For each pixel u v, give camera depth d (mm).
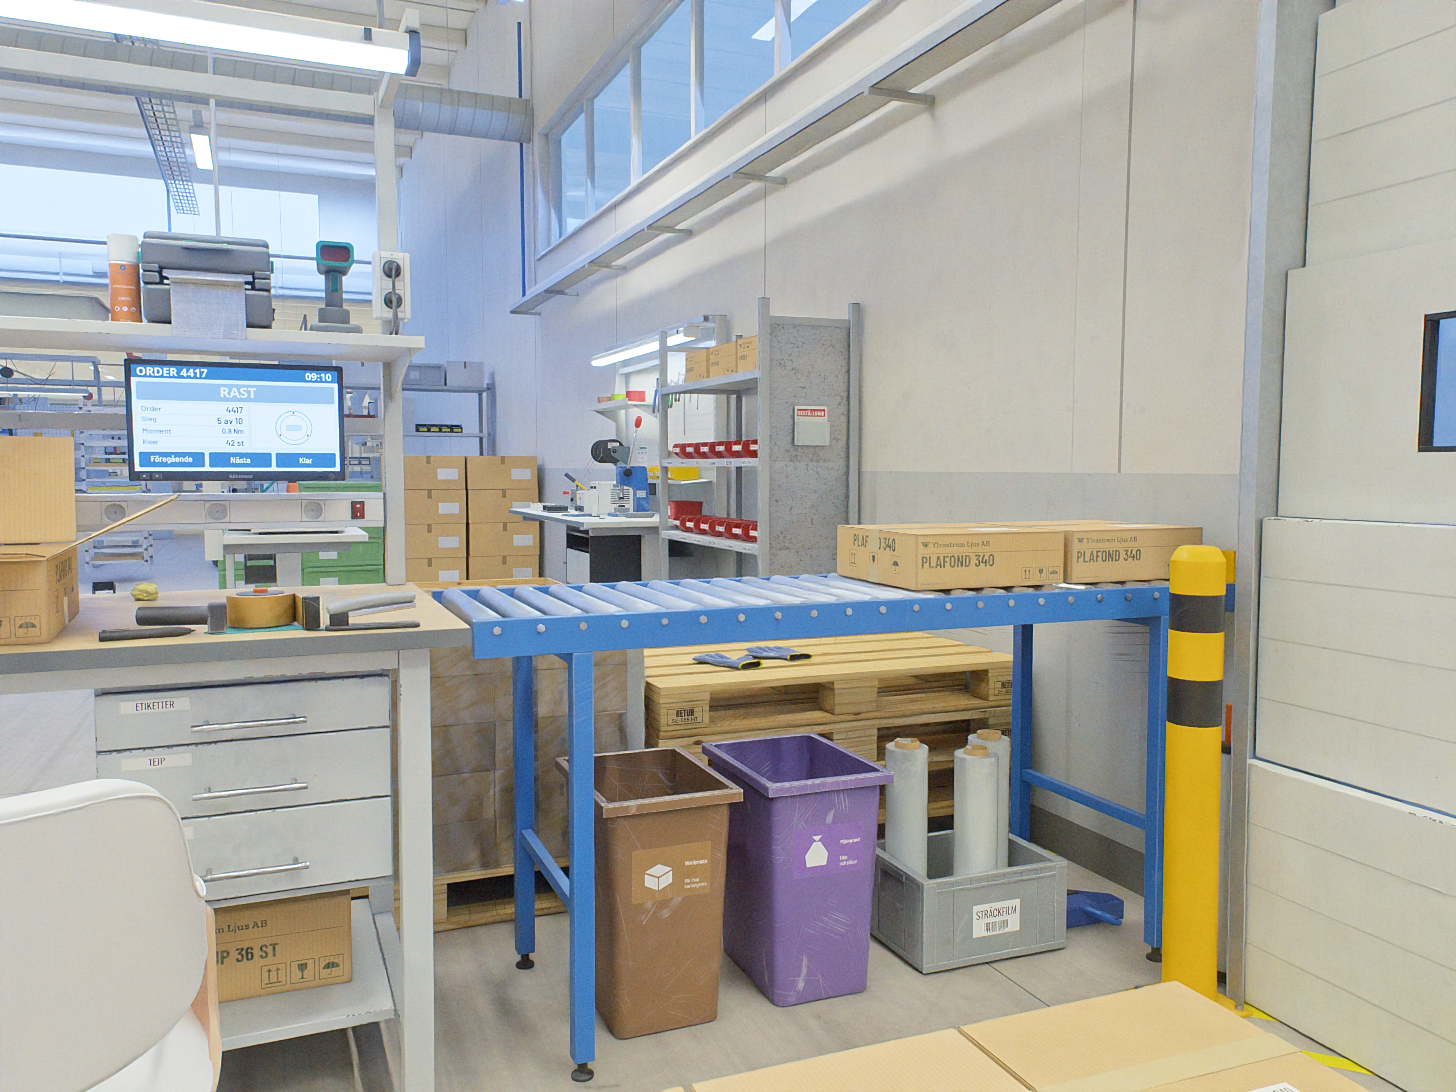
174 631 1804
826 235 4725
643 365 6805
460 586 8212
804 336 4368
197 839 1852
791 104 5001
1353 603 2285
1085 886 3189
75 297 2035
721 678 3181
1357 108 2361
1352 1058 2273
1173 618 2434
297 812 1906
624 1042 2327
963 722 3810
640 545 5767
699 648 3702
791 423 4370
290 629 1874
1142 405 3066
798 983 2477
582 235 8234
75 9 1870
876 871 2812
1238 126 2757
